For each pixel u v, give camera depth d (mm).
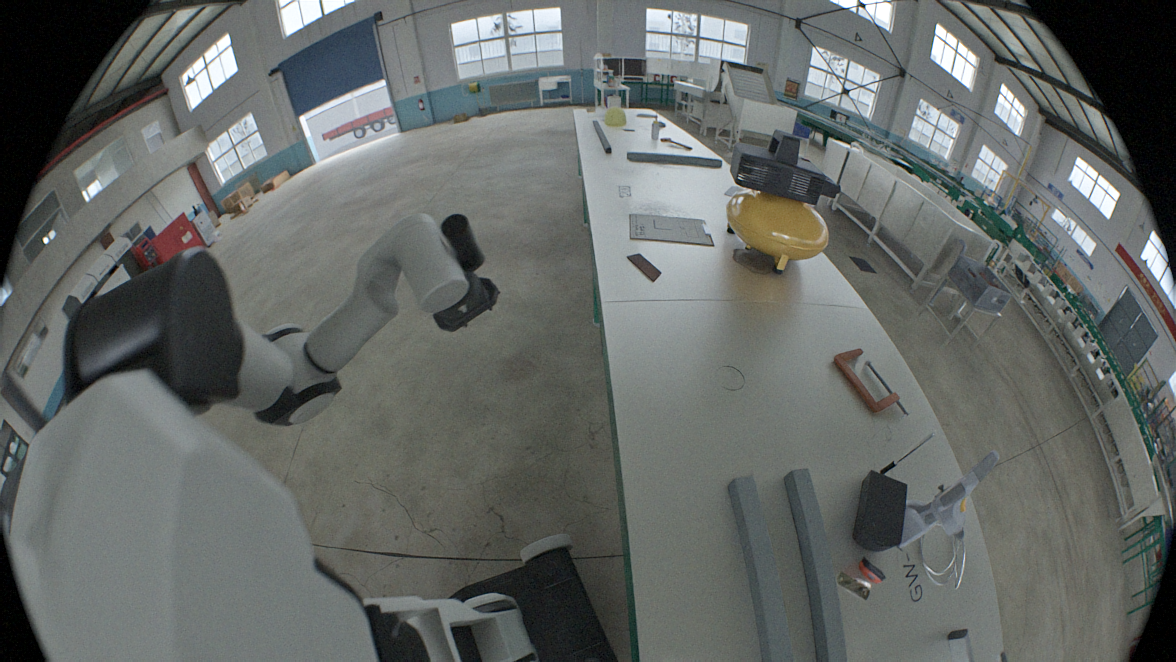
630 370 773
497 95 7793
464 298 447
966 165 6915
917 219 2006
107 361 71
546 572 1060
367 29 4778
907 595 439
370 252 344
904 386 731
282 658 92
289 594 123
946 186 4197
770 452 645
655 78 7022
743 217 938
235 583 85
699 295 927
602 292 938
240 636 73
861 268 2504
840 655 379
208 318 140
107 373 74
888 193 2247
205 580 68
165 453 68
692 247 1084
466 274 424
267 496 135
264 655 81
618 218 1214
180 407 95
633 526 577
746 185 852
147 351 95
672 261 1029
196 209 4336
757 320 868
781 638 414
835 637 399
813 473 612
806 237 864
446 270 346
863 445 639
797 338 829
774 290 950
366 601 340
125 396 55
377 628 266
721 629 466
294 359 350
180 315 106
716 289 945
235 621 75
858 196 2706
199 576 65
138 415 60
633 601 550
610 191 1389
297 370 351
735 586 505
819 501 578
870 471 548
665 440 670
